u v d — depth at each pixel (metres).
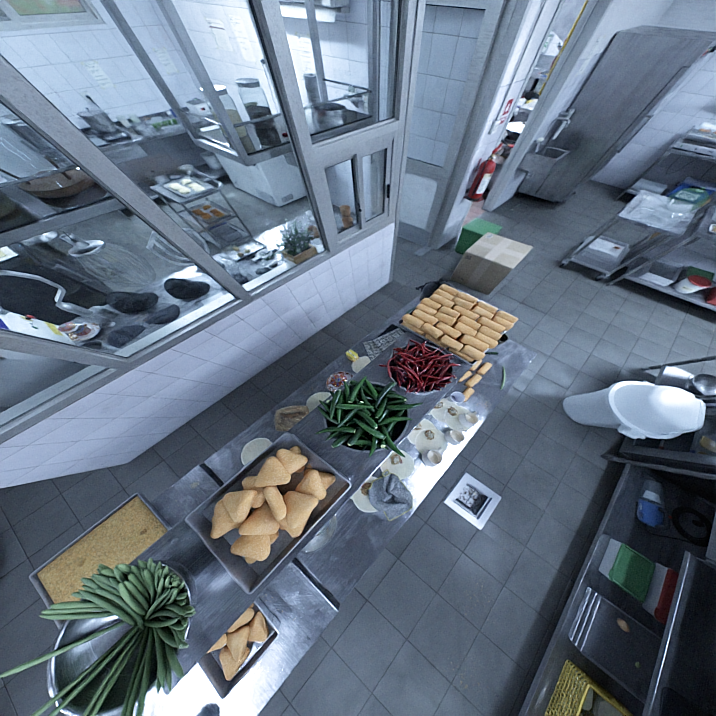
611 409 1.482
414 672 1.217
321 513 0.567
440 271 2.786
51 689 0.386
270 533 0.524
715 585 0.988
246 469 0.611
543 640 1.282
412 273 2.761
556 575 1.419
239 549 0.502
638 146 3.441
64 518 1.523
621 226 3.326
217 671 0.715
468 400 1.196
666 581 1.210
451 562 1.442
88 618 0.439
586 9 1.771
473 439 1.814
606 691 1.058
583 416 1.773
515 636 1.288
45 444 1.115
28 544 1.454
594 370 2.139
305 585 0.826
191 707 0.689
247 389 1.993
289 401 1.179
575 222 3.359
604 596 1.230
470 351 0.760
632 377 2.109
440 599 1.358
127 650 0.440
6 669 1.201
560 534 1.521
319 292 1.818
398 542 1.487
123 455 1.594
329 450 0.661
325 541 0.849
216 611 0.496
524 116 3.457
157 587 0.469
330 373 1.262
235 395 1.965
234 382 1.912
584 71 2.235
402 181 1.532
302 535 0.537
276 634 0.748
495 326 0.808
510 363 1.310
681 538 1.360
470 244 2.718
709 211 2.059
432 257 2.915
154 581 0.467
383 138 1.187
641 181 3.445
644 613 1.200
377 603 1.345
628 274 2.471
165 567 0.441
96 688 0.404
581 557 1.464
